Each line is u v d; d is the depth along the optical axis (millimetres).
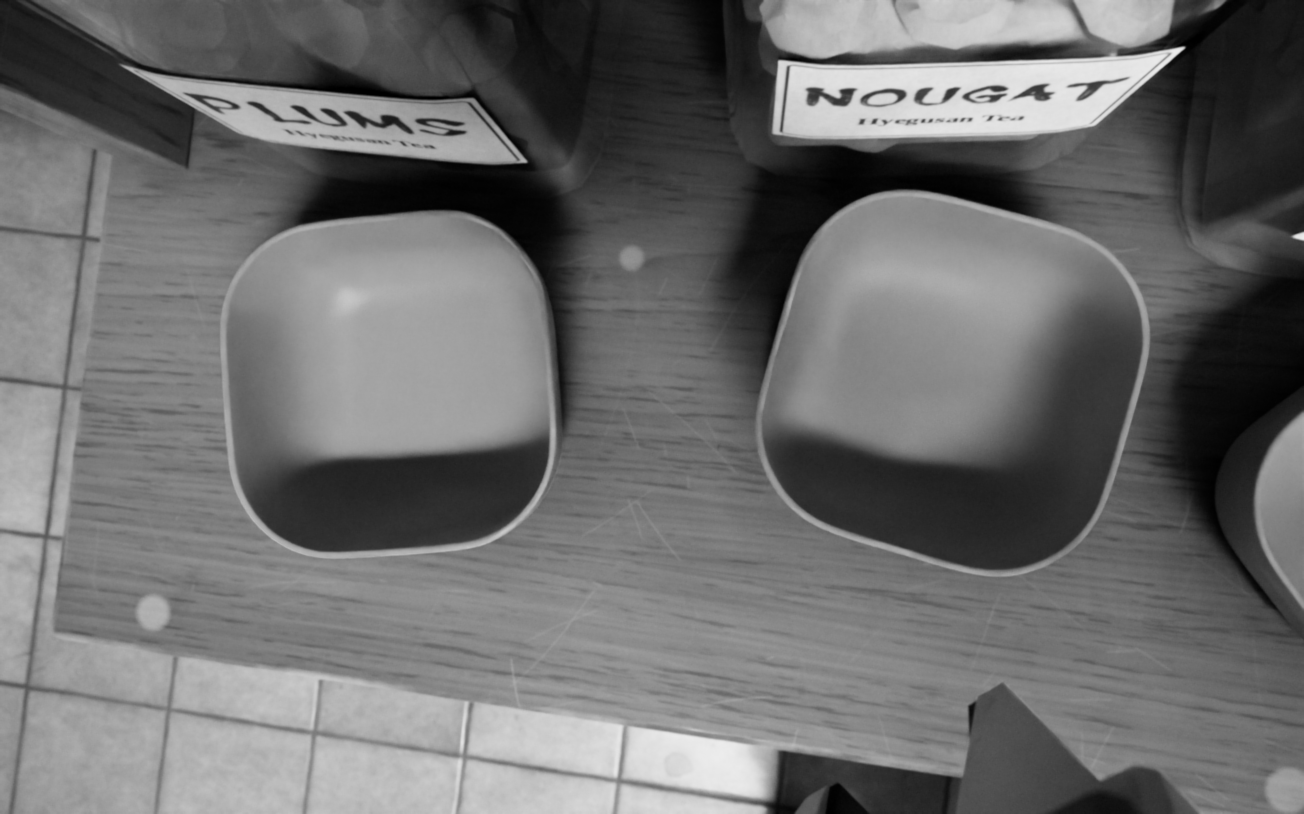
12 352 1169
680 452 293
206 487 306
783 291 291
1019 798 85
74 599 309
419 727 1117
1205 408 279
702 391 292
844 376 283
